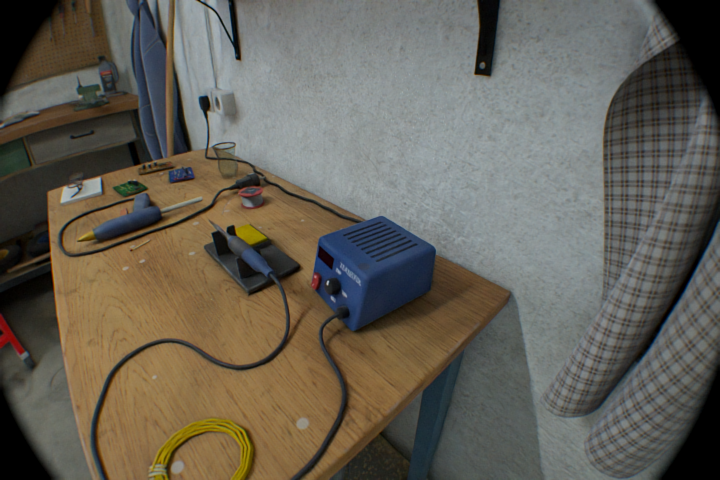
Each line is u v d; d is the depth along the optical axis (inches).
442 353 15.71
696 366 8.76
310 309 18.32
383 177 24.42
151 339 16.37
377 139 23.48
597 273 15.65
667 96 10.82
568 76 13.47
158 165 39.03
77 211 29.31
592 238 15.28
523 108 15.49
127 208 29.53
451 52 17.09
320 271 18.61
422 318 17.68
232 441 12.12
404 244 17.66
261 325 17.32
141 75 50.11
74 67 66.85
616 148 12.85
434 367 15.07
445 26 16.73
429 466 32.53
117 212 28.87
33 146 51.72
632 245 13.60
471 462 29.28
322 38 23.68
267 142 35.40
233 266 20.97
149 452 11.53
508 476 26.10
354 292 16.15
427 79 18.80
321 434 12.45
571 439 20.09
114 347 15.82
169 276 20.86
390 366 15.13
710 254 8.44
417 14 17.59
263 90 32.21
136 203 27.73
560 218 16.14
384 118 22.29
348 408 13.39
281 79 29.31
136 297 19.10
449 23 16.50
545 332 19.09
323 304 18.65
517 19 14.05
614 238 14.33
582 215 15.27
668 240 9.51
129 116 61.74
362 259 16.51
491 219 19.13
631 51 11.28
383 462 38.45
